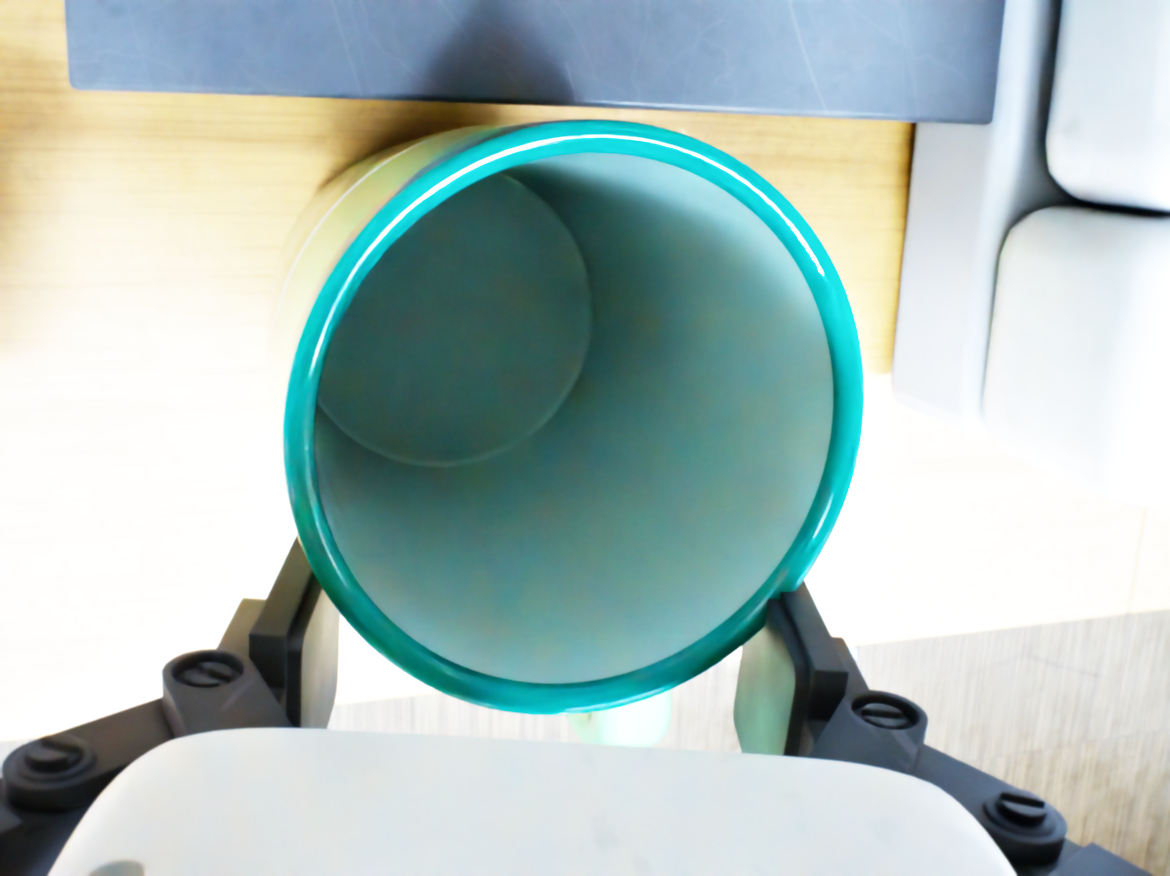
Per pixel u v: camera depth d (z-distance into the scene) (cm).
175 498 27.2
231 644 18.1
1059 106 24.5
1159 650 162.8
